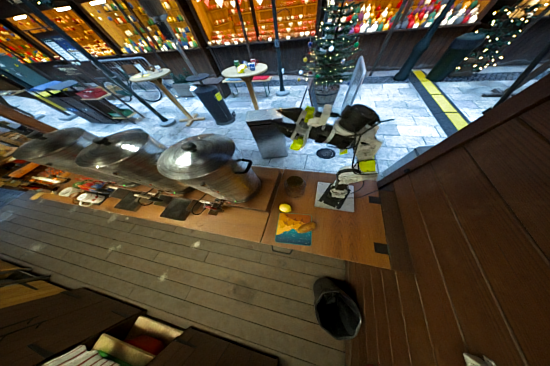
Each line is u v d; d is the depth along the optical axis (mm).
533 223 308
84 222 1889
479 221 400
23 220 2006
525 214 321
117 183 778
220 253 1494
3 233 1905
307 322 1123
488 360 331
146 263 1503
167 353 898
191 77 2268
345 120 279
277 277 1320
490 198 386
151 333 1124
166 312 1243
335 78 2607
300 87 3849
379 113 2759
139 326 1156
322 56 2227
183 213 819
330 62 2331
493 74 3267
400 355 568
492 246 364
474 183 429
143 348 982
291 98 3504
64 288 1434
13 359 728
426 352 473
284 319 1146
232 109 3449
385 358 640
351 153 2185
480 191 411
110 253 1604
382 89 3337
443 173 534
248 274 1356
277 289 1267
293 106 3251
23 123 958
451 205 487
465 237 427
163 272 1436
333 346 1036
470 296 389
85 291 1335
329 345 1041
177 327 1167
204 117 3338
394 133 2368
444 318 440
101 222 1863
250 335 1109
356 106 264
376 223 705
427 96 2905
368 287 878
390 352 619
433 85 3117
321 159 2170
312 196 831
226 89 3821
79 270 1526
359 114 252
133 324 1165
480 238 391
